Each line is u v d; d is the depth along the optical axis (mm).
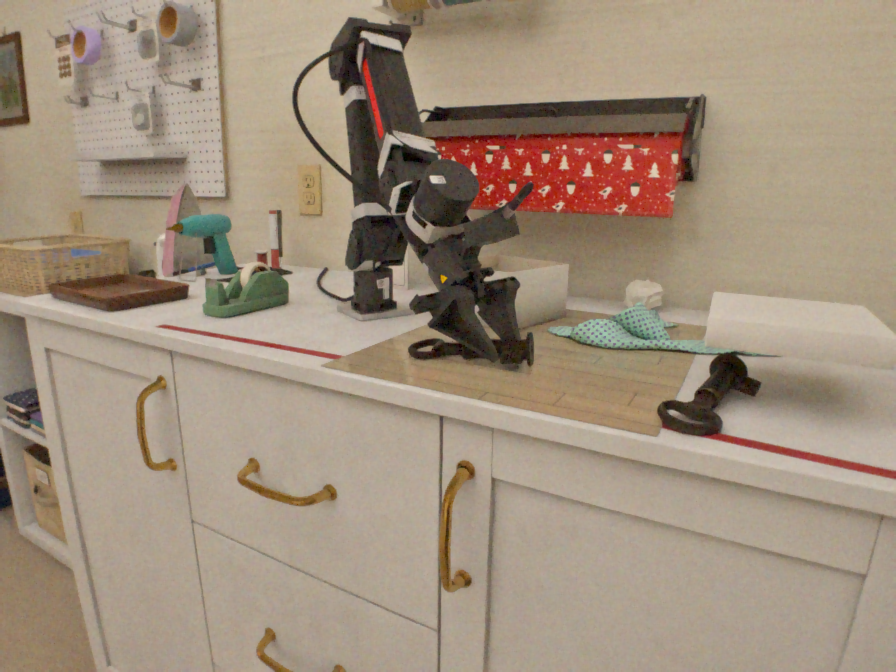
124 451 901
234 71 1371
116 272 1673
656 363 651
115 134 1620
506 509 561
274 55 1300
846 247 843
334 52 698
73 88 1682
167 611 948
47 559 1635
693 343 725
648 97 937
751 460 421
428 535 607
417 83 1138
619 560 512
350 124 824
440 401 548
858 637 416
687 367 638
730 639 476
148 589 965
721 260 935
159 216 1627
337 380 608
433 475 587
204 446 773
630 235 999
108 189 1690
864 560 405
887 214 808
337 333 764
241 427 724
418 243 663
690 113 906
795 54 822
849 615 424
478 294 649
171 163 1521
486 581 583
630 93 949
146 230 1671
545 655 575
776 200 877
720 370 546
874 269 830
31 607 1438
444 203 616
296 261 1398
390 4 1026
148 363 799
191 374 753
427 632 640
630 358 669
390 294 870
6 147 2001
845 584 421
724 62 871
